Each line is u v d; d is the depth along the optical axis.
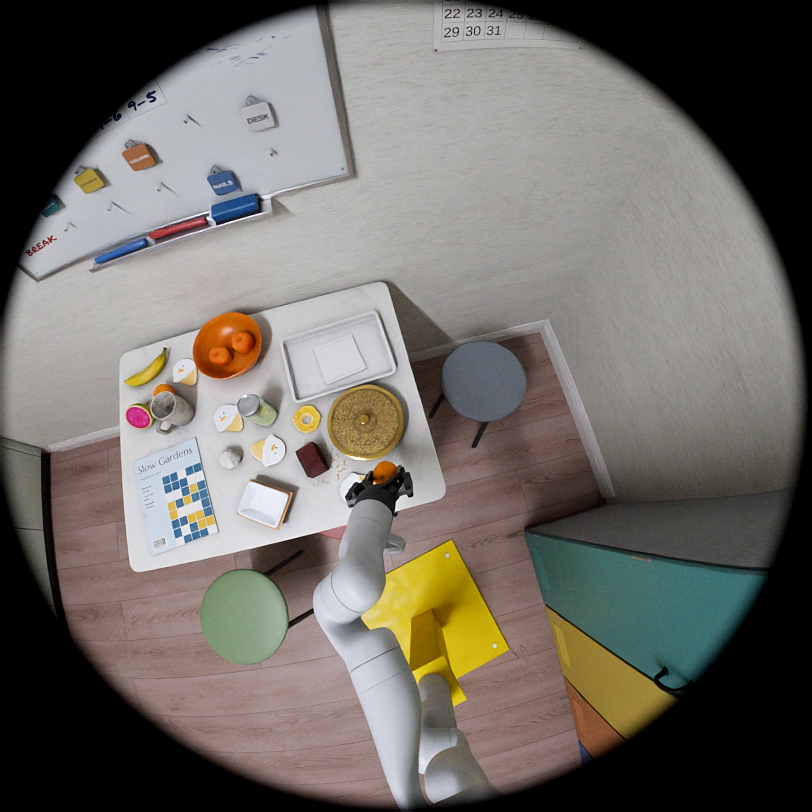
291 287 1.056
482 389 1.281
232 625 1.087
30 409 1.262
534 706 1.347
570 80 0.611
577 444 1.658
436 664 0.909
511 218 0.991
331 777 1.282
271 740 1.338
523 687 1.373
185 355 1.050
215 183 0.646
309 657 1.444
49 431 1.505
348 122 0.626
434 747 0.593
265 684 1.413
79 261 0.712
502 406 1.257
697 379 0.922
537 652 1.413
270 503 0.895
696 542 0.607
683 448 1.033
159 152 0.561
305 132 0.614
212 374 0.994
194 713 1.371
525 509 1.586
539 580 1.374
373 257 1.020
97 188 0.562
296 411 0.975
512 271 1.258
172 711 1.370
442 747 0.593
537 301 1.526
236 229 0.800
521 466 1.641
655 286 0.996
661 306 0.994
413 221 0.921
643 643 0.684
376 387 0.946
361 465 0.936
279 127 0.591
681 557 0.561
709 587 0.473
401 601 1.487
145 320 1.007
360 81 0.556
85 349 1.041
